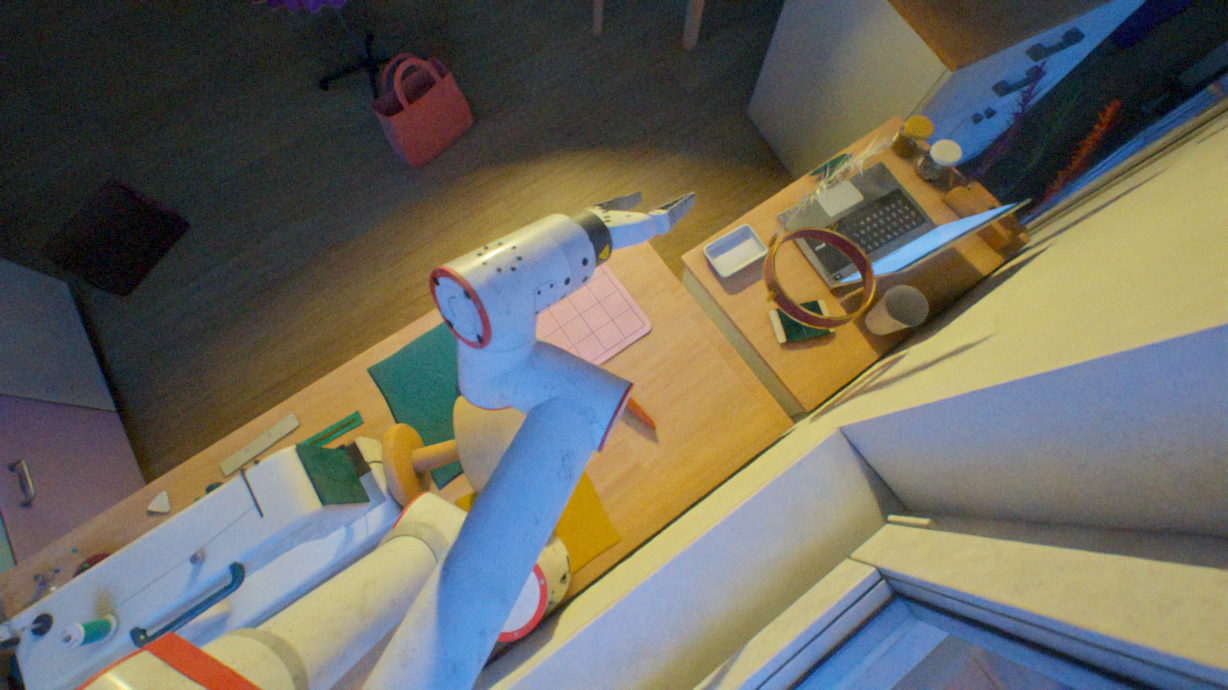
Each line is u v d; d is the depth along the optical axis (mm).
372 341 1818
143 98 2160
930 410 515
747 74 2194
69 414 1499
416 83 1906
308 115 2130
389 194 2009
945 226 1078
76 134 2102
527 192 2011
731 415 987
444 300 429
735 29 2274
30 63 2220
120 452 1580
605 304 1057
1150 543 359
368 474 871
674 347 1030
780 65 1796
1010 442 444
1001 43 1234
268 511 649
